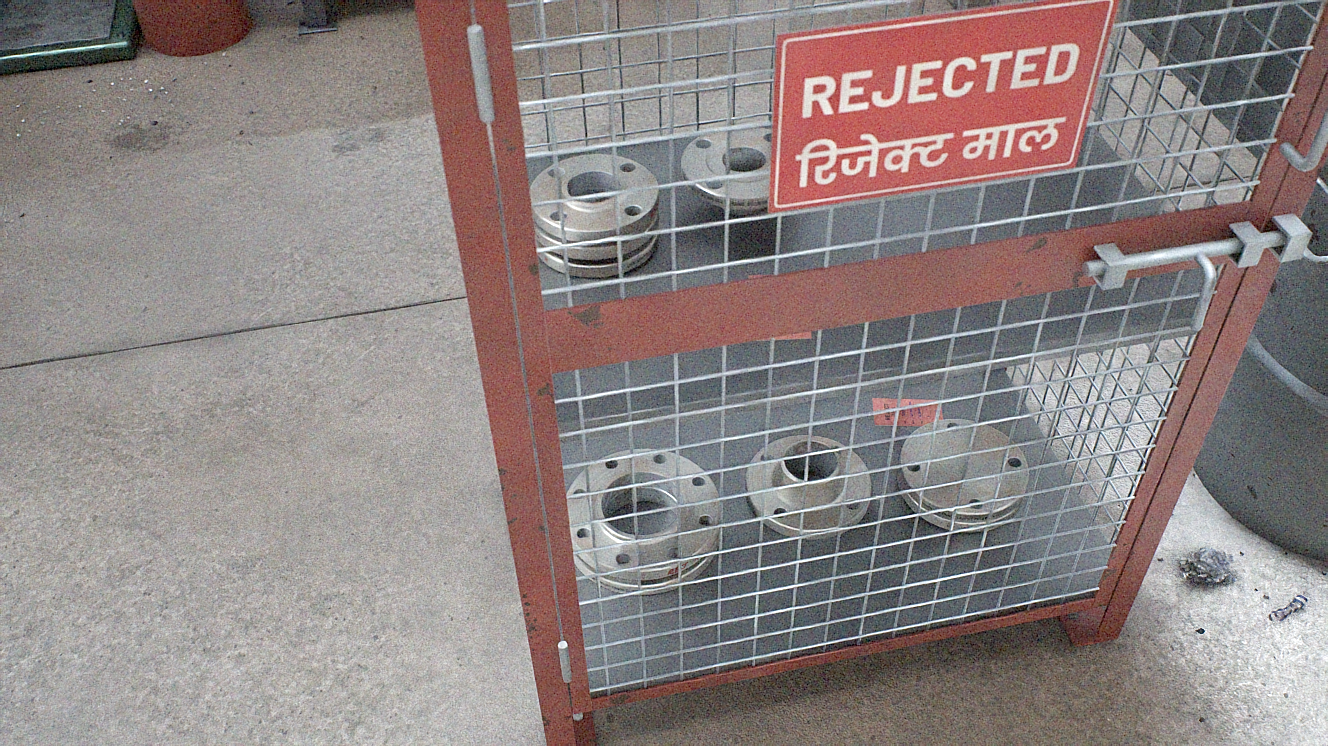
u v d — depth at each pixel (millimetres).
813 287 1182
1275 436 1829
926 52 1019
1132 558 1663
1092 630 1820
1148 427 1611
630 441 1284
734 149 1488
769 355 1315
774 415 1963
